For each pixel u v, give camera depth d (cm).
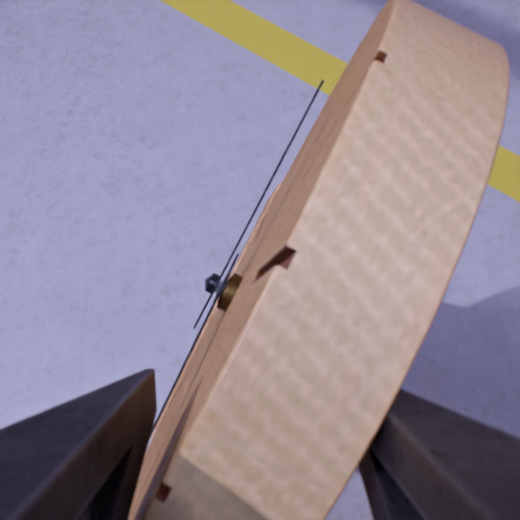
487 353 41.8
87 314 45.4
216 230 47.0
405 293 11.3
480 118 12.7
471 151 12.2
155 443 21.2
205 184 48.5
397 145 12.0
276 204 22.1
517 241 44.5
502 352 41.8
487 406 40.6
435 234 11.5
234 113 50.7
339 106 15.7
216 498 11.8
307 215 11.4
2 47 55.5
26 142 51.5
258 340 11.3
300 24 53.5
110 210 48.4
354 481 39.6
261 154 49.1
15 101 53.1
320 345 11.2
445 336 42.5
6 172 50.6
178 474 11.8
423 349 42.3
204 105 51.3
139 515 13.0
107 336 44.6
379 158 11.8
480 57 14.1
